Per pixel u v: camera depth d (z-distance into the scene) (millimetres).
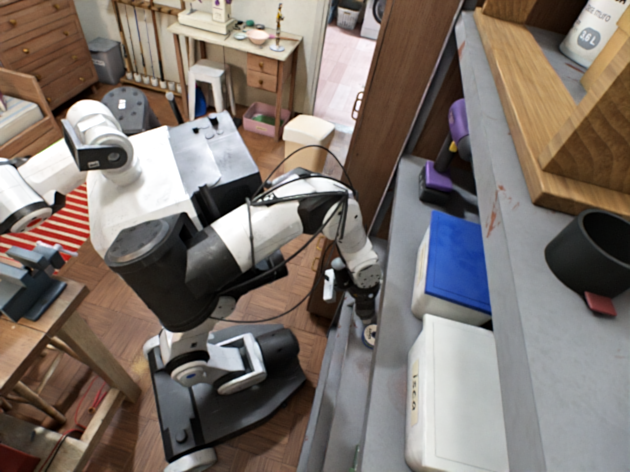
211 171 568
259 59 2471
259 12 2675
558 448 160
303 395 1661
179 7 2790
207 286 477
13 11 2158
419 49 807
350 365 921
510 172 311
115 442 1422
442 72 793
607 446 163
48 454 1189
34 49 2378
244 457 1458
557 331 204
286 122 3099
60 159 652
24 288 819
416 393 475
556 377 184
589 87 475
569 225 230
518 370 194
